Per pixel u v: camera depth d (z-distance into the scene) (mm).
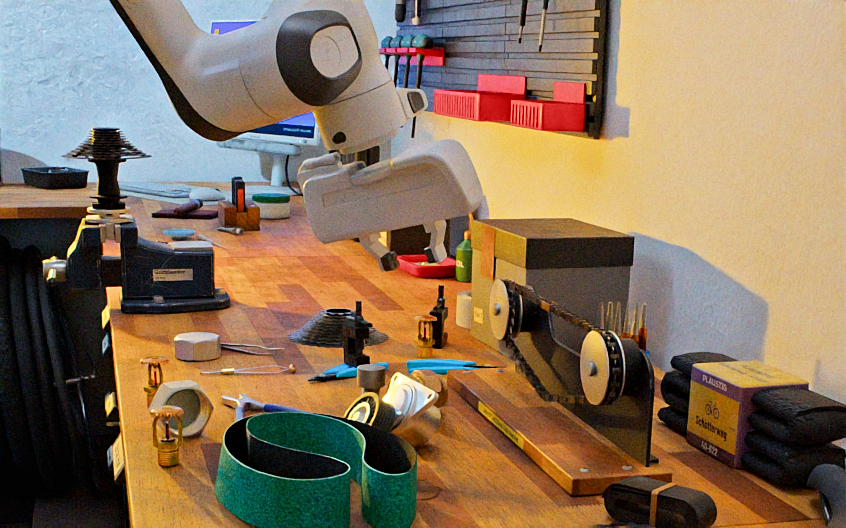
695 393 1352
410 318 2004
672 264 1722
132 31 1209
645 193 1795
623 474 1207
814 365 1390
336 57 1221
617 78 1869
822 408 1214
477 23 2438
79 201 3479
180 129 4085
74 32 3847
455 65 2567
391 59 3226
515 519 1133
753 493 1219
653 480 1133
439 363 1675
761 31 1464
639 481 1130
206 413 1355
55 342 3333
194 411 1368
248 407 1458
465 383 1533
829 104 1337
